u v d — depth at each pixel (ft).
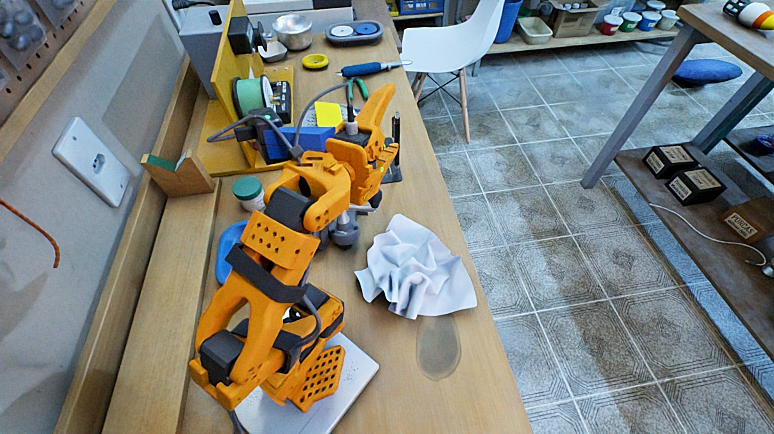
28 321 1.237
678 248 5.191
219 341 0.904
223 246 1.847
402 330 1.635
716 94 7.521
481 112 7.171
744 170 6.154
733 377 4.120
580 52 8.588
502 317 4.568
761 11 3.265
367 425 1.404
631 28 7.885
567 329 4.467
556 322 4.522
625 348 4.323
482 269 4.989
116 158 1.778
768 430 3.797
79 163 1.531
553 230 5.393
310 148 1.024
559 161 6.302
